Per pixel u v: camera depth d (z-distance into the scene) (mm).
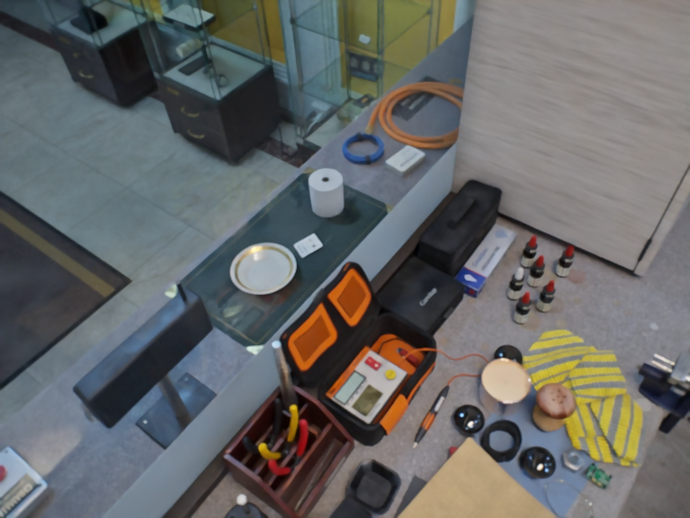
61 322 2382
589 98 962
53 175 2979
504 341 1078
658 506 1829
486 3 966
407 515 886
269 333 1111
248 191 2836
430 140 1443
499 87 1052
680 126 902
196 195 2835
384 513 878
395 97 1556
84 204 2830
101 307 2426
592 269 1175
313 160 1431
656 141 940
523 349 1065
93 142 3138
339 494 915
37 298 2467
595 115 975
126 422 1010
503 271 1182
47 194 2889
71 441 994
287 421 939
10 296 2481
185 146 3081
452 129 1482
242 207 2767
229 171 2937
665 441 1957
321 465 934
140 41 3184
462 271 1147
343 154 1433
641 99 912
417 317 1065
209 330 932
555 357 1025
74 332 2352
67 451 983
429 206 1238
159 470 817
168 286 1199
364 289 1028
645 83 893
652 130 933
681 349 1051
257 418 899
